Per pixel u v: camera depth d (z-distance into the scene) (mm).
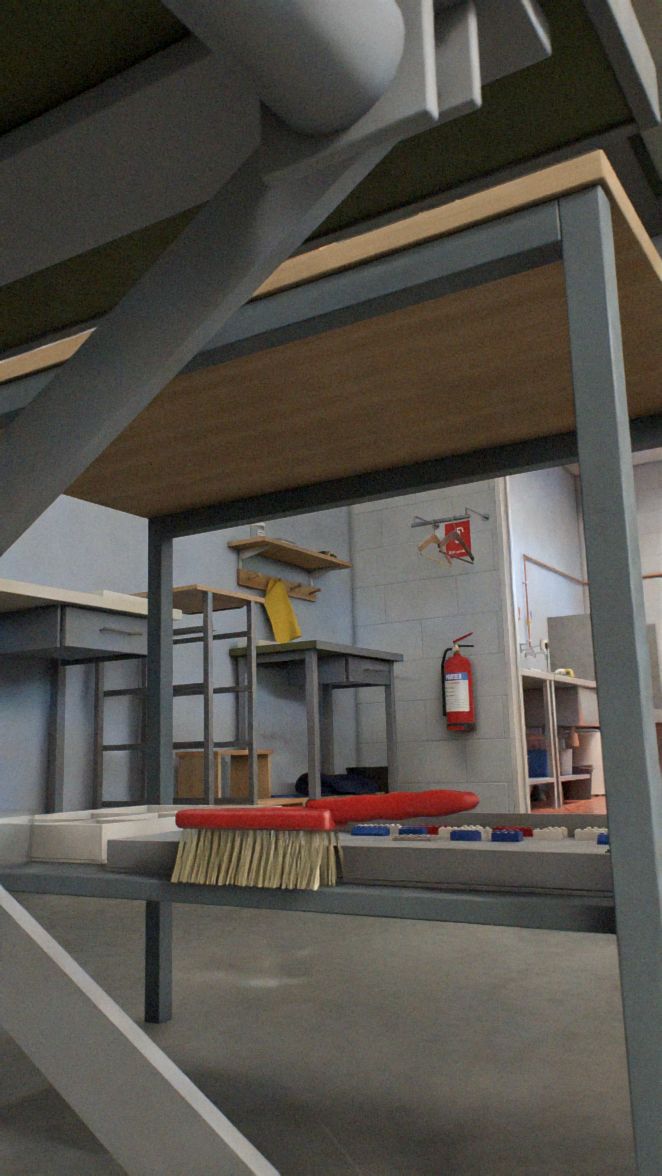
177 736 4106
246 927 2188
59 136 550
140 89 516
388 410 1103
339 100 415
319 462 1290
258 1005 1496
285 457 1264
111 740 3768
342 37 391
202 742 3359
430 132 592
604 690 623
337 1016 1420
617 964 1713
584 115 581
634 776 605
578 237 676
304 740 4953
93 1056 526
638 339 932
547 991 1534
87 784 3634
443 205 769
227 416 1107
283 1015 1434
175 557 4235
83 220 634
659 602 9260
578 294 670
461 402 1084
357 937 2029
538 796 7301
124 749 3549
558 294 835
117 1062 517
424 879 735
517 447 1229
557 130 594
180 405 1069
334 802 752
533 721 7392
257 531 4809
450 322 883
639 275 807
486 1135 967
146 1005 1423
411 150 609
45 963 555
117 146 560
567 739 7971
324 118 424
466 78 451
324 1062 1209
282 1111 1047
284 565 4985
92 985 545
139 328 523
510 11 467
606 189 682
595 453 648
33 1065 1235
